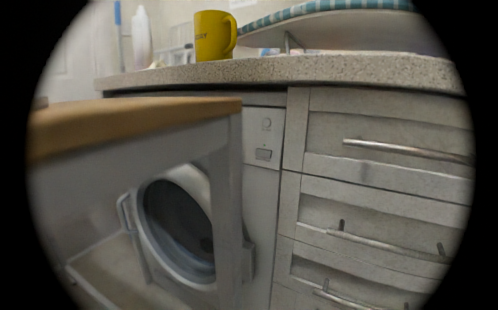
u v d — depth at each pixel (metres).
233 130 0.201
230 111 0.190
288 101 0.312
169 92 0.469
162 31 1.154
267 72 0.291
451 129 0.219
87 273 0.873
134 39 0.569
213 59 0.362
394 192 0.272
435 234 0.260
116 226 1.196
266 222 0.424
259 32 0.378
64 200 0.070
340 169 0.302
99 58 0.890
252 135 0.377
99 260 0.967
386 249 0.256
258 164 0.379
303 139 0.317
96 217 1.074
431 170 0.245
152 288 0.847
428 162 0.245
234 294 0.276
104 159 0.085
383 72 0.220
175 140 0.128
